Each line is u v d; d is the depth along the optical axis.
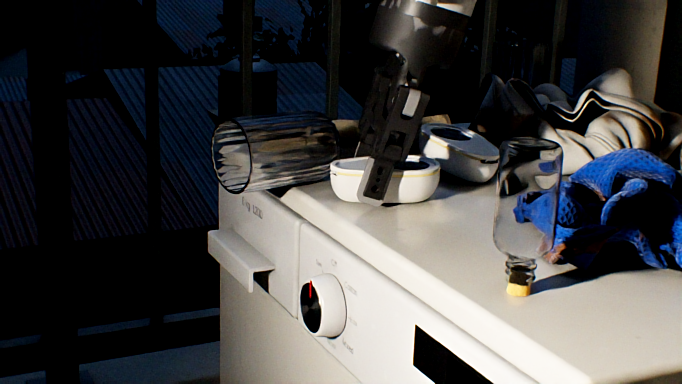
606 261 0.706
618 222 0.717
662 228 0.716
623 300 0.635
